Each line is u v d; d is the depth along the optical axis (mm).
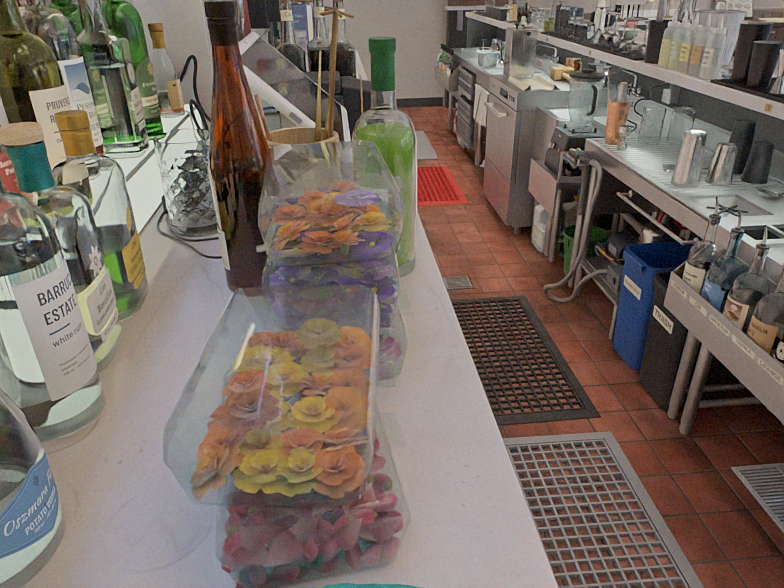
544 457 1953
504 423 2111
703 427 2084
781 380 1360
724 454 1969
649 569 1587
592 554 1641
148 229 942
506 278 3109
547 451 1977
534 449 2003
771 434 2048
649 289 2201
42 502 392
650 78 2962
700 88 2073
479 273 3160
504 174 3525
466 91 4812
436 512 443
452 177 4609
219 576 399
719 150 2004
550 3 6624
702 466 1922
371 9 6483
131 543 423
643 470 1910
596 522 1727
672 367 2078
